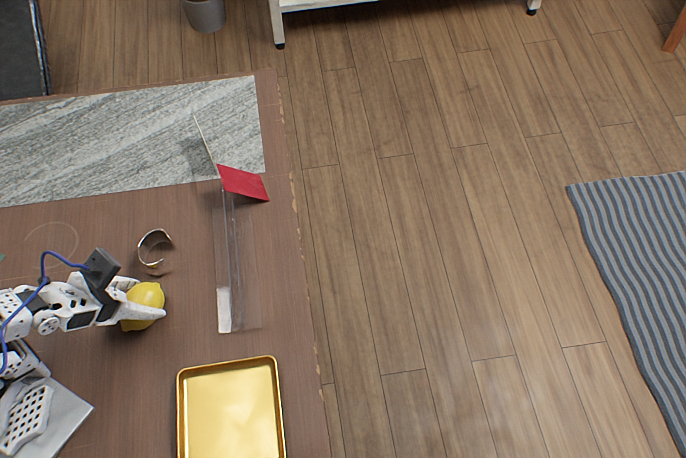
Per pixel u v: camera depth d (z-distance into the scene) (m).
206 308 0.890
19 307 0.687
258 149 1.036
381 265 1.954
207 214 0.973
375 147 2.196
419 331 1.837
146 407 0.821
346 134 2.230
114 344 0.867
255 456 0.781
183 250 0.941
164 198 0.991
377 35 2.485
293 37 2.493
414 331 1.838
